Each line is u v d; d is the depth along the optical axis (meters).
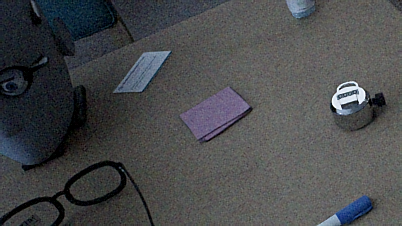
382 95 0.673
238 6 0.939
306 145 0.674
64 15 1.332
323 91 0.737
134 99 0.815
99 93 0.845
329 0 0.891
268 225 0.601
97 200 0.674
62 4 1.319
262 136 0.701
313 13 0.874
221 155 0.693
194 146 0.715
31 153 0.727
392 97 0.701
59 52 0.764
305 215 0.600
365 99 0.663
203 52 0.863
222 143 0.708
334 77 0.753
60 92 0.745
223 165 0.680
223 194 0.646
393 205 0.584
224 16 0.925
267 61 0.811
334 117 0.670
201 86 0.803
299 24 0.861
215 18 0.927
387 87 0.716
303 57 0.799
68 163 0.745
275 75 0.784
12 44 0.666
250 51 0.838
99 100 0.832
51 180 0.728
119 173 0.667
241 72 0.806
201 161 0.693
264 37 0.856
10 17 0.668
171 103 0.790
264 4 0.925
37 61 0.703
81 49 2.545
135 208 0.661
